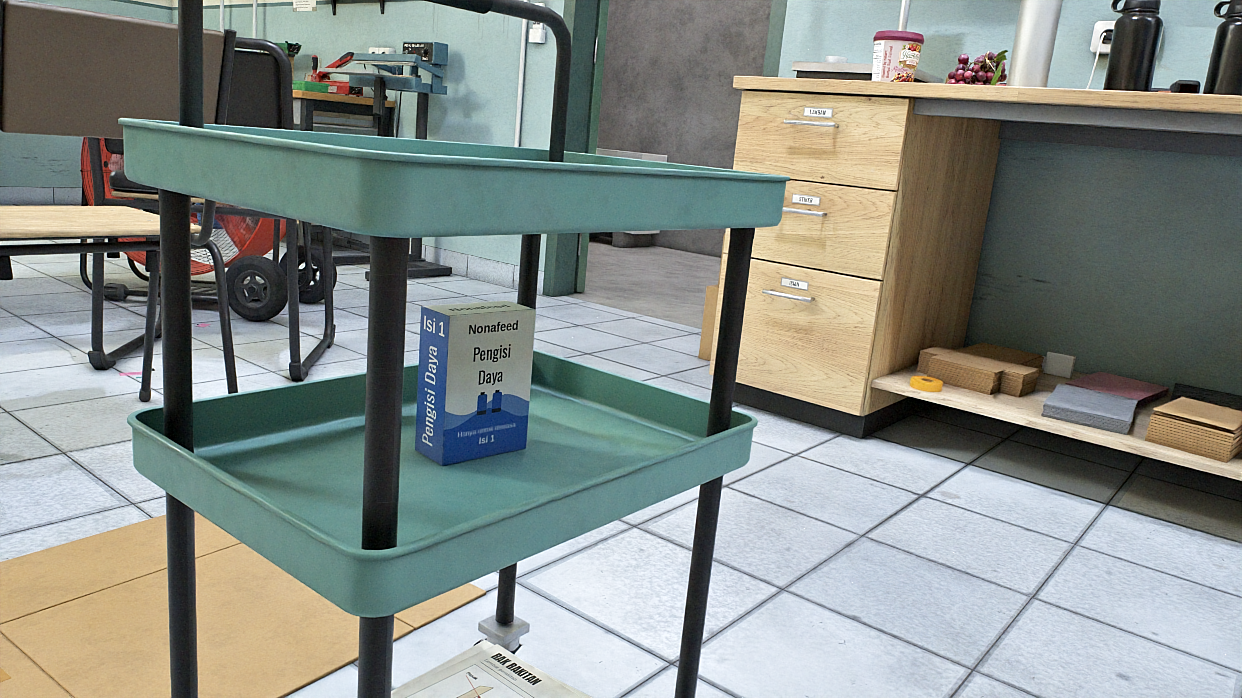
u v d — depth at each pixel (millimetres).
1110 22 2311
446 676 939
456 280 3924
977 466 2087
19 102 1293
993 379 2106
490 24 3783
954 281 2477
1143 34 1830
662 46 5753
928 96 1941
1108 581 1542
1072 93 1762
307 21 4613
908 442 2221
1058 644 1315
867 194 2066
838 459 2045
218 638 1124
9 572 1227
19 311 2672
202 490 618
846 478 1927
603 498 663
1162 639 1357
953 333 2568
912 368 2315
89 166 2902
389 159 457
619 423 915
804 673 1181
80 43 1317
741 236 784
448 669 951
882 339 2152
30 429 1763
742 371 2337
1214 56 1818
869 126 2044
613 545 1504
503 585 1040
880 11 2729
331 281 2609
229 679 1046
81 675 1026
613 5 5961
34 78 1293
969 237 2498
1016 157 2533
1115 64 1869
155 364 2272
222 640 1121
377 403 512
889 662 1226
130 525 1397
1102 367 2456
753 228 786
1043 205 2503
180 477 638
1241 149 2157
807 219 2169
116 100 1390
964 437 2308
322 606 1221
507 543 589
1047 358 2394
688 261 5331
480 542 569
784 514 1702
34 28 1265
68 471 1586
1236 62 1782
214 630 1140
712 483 836
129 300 2952
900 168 2023
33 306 2749
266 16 4847
